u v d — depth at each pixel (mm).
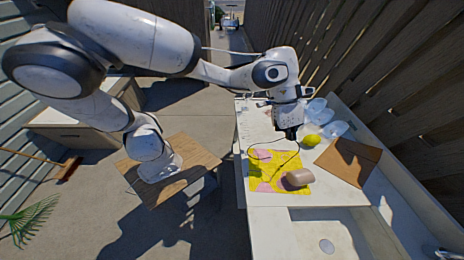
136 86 2100
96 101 347
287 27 2026
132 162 814
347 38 1080
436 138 679
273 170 692
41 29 241
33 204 1214
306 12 1587
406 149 754
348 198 614
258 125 897
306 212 706
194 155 854
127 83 1859
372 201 608
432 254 477
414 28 710
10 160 1262
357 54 994
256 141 811
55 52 207
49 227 1223
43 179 1498
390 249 545
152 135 501
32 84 216
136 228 1232
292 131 532
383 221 568
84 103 331
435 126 640
